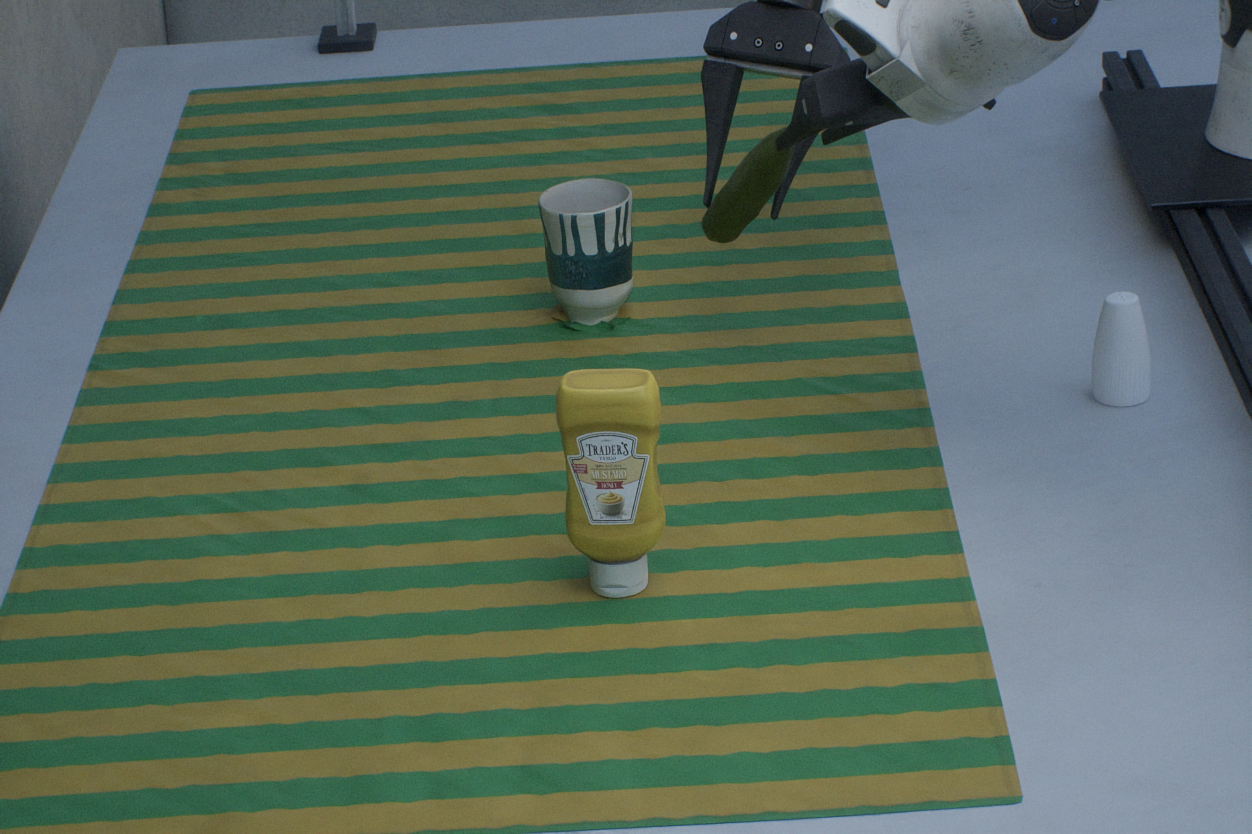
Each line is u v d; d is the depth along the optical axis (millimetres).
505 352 2544
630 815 1889
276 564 2224
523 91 3145
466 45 3297
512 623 2121
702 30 3292
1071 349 2480
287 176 2960
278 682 2067
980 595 2117
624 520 2120
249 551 2245
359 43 3297
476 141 3017
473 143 3012
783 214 2787
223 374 2540
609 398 2086
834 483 2285
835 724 1972
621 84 3145
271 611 2159
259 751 1986
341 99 3158
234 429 2440
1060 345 2488
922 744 1943
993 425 2361
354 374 2523
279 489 2336
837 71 2202
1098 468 2282
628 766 1941
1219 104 2731
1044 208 2763
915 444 2337
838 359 2489
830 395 2427
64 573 2232
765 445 2352
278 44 3342
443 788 1931
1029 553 2168
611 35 3297
